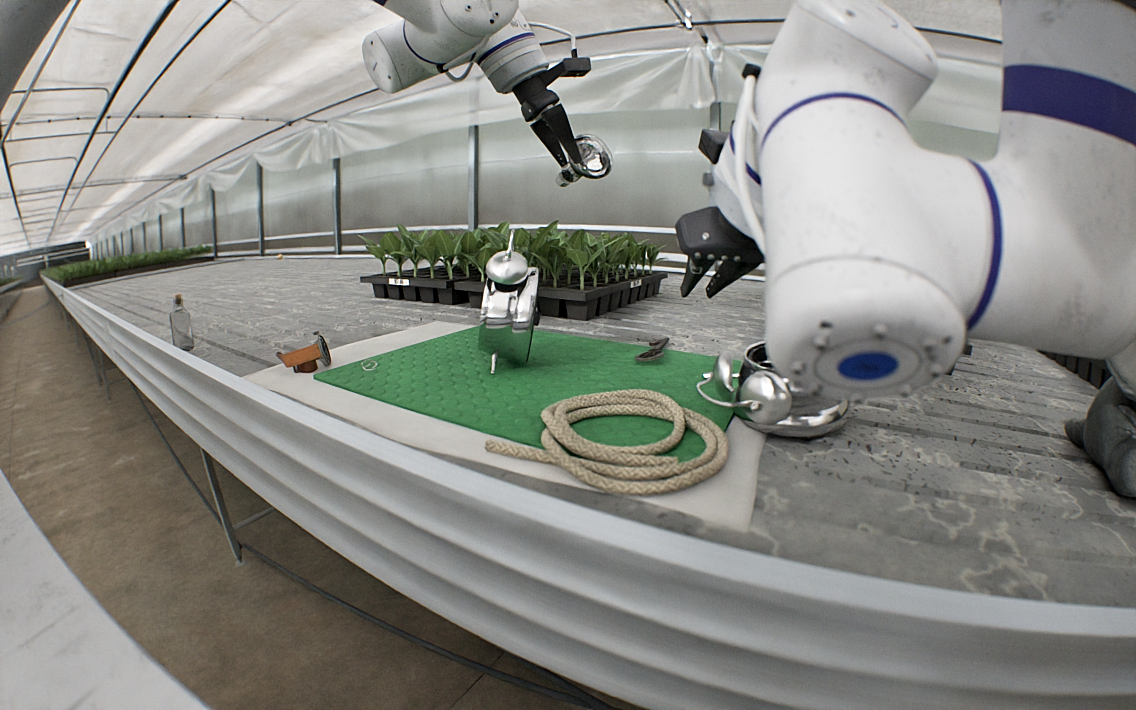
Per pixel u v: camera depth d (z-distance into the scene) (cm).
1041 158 13.9
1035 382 55.4
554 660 28.5
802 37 21.1
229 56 314.1
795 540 26.5
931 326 15.0
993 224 15.3
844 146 18.6
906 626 16.2
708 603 21.7
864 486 31.8
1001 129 16.8
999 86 233.3
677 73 381.8
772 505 31.1
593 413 44.8
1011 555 21.4
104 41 203.1
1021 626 13.0
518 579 28.2
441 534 30.7
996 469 31.9
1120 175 10.5
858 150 18.1
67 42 177.7
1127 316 12.8
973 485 29.6
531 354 66.7
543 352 67.8
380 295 120.1
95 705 10.4
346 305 110.2
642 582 23.5
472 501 28.1
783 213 20.5
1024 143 14.8
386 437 41.0
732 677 21.9
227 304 118.6
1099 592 14.4
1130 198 10.6
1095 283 13.3
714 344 75.5
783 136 22.1
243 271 237.7
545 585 27.1
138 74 284.9
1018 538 22.0
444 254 105.8
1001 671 13.6
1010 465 31.6
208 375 48.5
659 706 24.8
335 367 60.9
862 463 35.4
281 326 87.3
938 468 33.1
